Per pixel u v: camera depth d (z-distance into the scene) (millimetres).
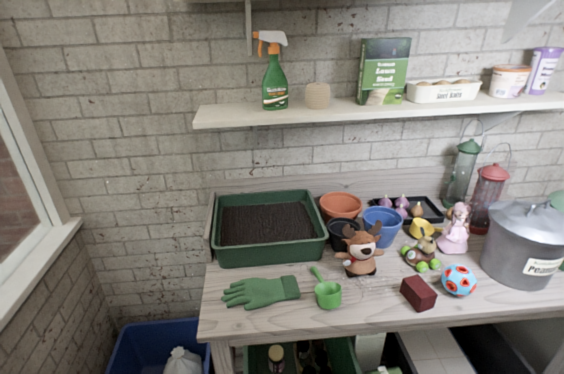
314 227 1066
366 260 904
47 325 1054
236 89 1066
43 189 1122
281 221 1091
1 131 1016
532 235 777
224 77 1045
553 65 983
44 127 1079
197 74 1035
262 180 1193
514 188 1342
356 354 1333
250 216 1128
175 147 1147
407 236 1083
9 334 893
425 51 1053
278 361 1487
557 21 1038
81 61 992
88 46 973
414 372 1140
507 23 1022
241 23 974
